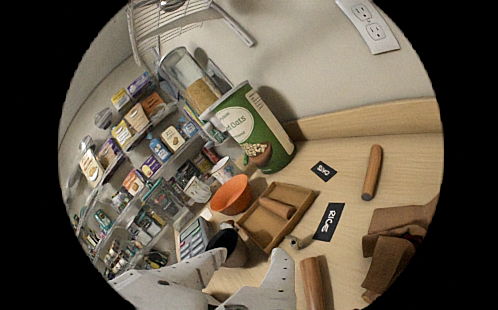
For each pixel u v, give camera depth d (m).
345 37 0.178
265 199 0.327
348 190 0.226
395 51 0.115
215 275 0.242
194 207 0.616
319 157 0.356
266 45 0.318
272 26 0.261
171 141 1.135
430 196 0.079
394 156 0.188
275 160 0.417
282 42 0.283
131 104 1.116
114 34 0.575
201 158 1.480
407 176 0.142
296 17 0.209
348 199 0.212
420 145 0.141
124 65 1.089
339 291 0.101
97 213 0.777
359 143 0.286
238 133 0.401
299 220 0.252
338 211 0.209
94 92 0.920
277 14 0.226
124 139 0.957
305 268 0.147
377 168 0.190
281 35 0.269
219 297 0.184
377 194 0.174
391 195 0.150
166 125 1.382
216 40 0.405
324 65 0.261
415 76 0.107
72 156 0.777
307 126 0.415
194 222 0.401
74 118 0.771
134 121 1.004
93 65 0.626
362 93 0.239
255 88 0.477
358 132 0.295
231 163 0.495
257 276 0.197
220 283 0.217
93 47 0.429
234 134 0.413
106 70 0.906
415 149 0.150
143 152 1.275
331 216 0.211
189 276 0.052
